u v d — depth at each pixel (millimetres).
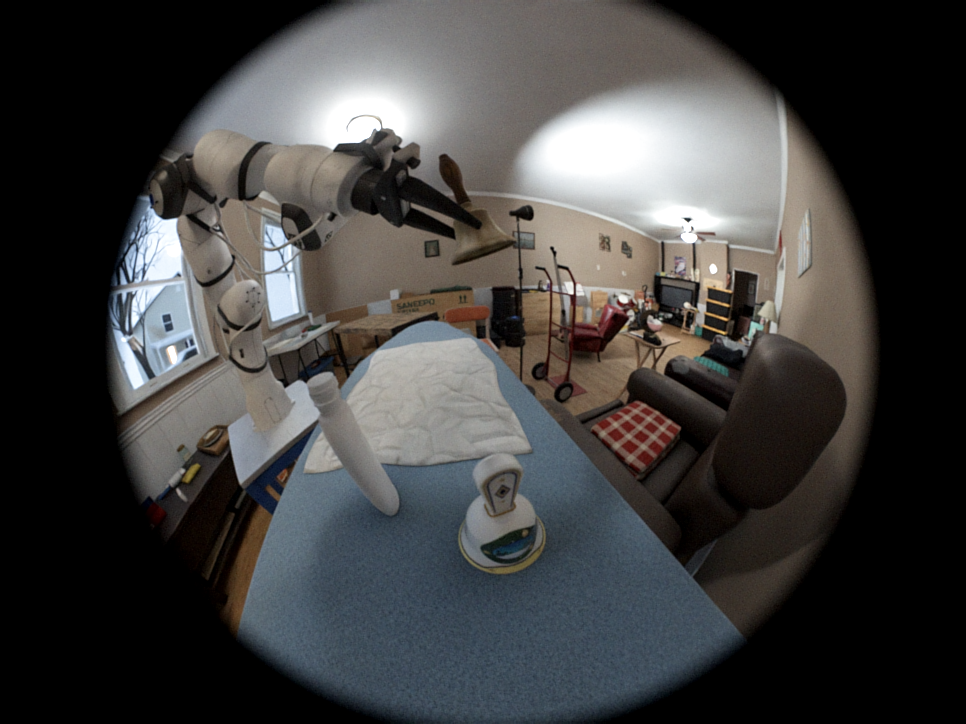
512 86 513
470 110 795
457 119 903
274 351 1213
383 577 64
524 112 824
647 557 62
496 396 317
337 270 2584
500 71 364
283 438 256
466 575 79
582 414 910
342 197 128
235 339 182
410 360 474
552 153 1495
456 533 116
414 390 340
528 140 1279
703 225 1962
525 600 57
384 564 75
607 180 1890
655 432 561
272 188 77
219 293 132
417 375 396
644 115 454
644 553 66
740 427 133
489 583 73
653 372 857
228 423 530
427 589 63
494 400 307
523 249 3461
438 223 216
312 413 365
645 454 486
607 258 4035
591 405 1612
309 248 184
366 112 510
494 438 229
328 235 197
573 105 634
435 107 695
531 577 75
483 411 282
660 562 52
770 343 114
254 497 116
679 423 599
